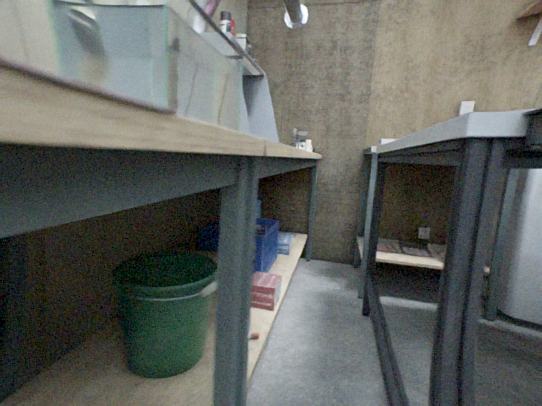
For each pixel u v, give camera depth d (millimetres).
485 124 393
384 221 2230
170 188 290
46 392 760
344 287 1906
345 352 1265
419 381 1134
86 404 719
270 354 1225
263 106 1599
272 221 1714
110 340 932
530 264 1559
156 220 1343
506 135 390
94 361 844
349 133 2212
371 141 2185
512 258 1587
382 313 1153
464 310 439
